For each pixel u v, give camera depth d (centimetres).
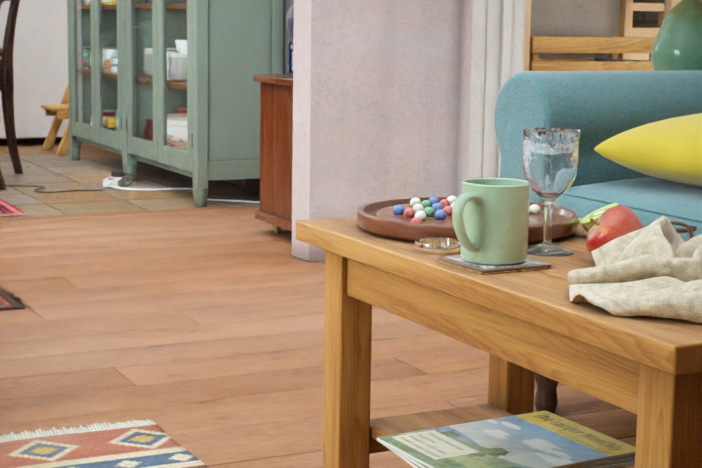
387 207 194.8
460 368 287.3
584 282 145.7
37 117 744.2
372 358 294.8
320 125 403.5
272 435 239.7
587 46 432.3
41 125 745.8
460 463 177.3
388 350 302.0
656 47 296.1
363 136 410.3
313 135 402.9
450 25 418.0
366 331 194.4
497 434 189.9
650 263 142.9
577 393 269.5
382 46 408.7
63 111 695.4
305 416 251.4
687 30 291.6
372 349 302.6
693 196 216.5
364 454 197.3
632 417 253.8
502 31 407.9
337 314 192.8
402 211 187.8
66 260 404.4
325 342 196.8
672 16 294.5
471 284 154.9
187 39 517.9
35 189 559.1
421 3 412.5
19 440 232.7
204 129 515.6
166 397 262.4
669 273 142.8
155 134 556.8
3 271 385.9
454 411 206.0
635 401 136.2
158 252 420.3
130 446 230.8
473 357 296.7
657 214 212.1
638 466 134.8
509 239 159.3
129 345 302.7
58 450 228.1
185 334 313.9
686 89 250.9
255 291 363.6
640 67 442.7
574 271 146.1
